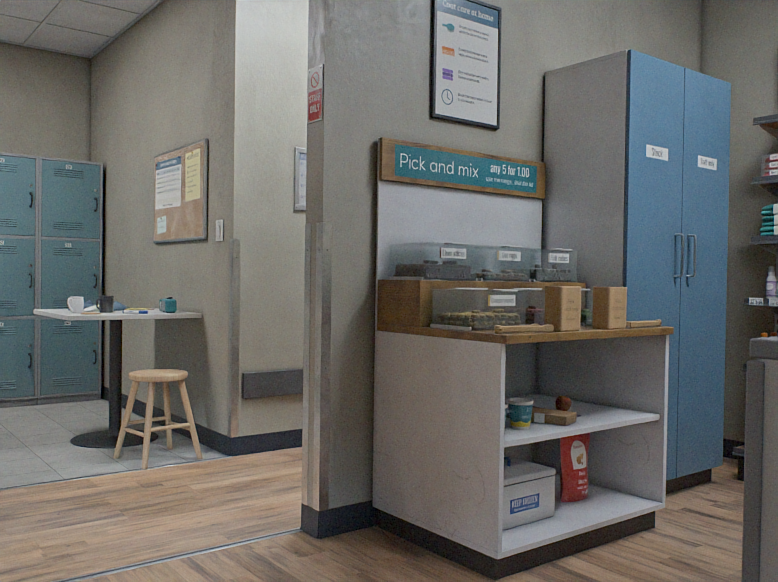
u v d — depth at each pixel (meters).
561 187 3.287
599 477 3.076
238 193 3.902
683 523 2.918
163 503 3.079
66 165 5.444
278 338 4.067
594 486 3.069
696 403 3.367
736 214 4.013
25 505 3.022
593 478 3.100
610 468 3.033
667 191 3.187
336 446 2.731
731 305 4.035
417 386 2.607
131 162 5.176
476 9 3.094
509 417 2.736
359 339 2.783
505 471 2.612
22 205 5.271
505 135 3.234
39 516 2.887
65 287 5.460
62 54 5.832
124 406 5.276
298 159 4.103
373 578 2.337
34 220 5.321
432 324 2.585
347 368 2.753
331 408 2.714
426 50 2.950
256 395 3.973
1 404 5.226
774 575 1.126
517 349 3.273
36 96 5.724
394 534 2.744
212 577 2.325
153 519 2.873
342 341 2.737
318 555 2.525
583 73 3.192
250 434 3.976
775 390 1.125
